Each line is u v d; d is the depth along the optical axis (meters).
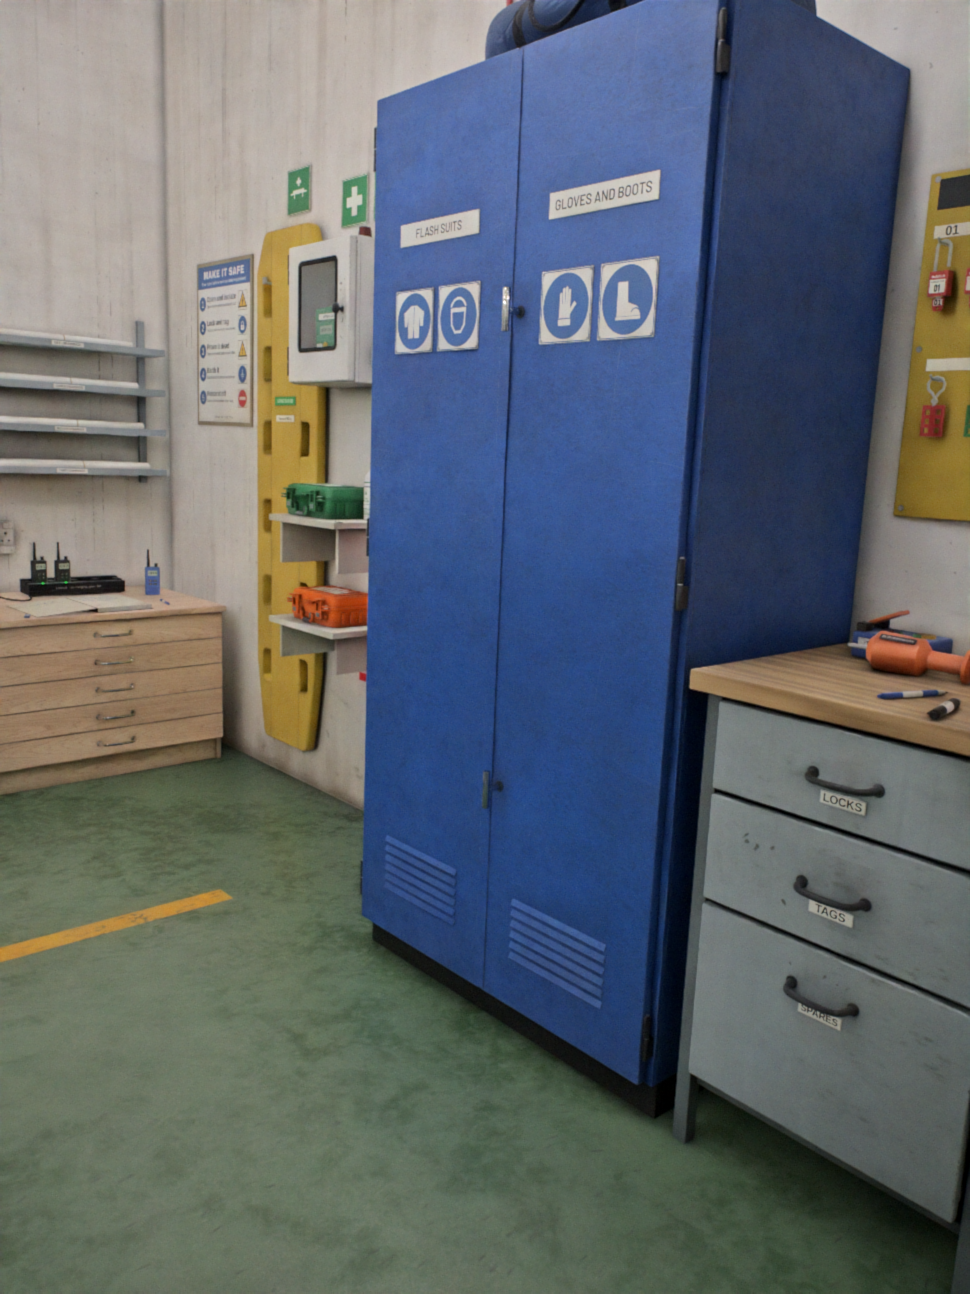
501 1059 2.184
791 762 1.665
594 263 1.858
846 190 1.907
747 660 1.883
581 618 1.964
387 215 2.287
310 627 3.312
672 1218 1.748
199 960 2.544
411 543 2.335
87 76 4.036
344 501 3.280
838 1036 1.649
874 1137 1.618
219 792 3.765
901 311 2.042
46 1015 2.275
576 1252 1.664
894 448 2.079
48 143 3.983
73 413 4.212
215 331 4.090
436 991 2.447
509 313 1.981
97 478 4.320
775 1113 1.754
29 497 4.153
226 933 2.690
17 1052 2.135
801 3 1.901
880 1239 1.721
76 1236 1.652
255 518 4.008
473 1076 2.121
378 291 2.337
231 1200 1.745
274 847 3.276
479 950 2.285
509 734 2.149
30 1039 2.183
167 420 4.477
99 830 3.354
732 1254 1.674
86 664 3.733
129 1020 2.270
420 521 2.303
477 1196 1.779
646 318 1.780
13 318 4.005
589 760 1.984
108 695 3.806
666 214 1.731
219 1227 1.684
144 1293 1.548
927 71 1.961
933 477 2.012
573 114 1.861
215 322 4.083
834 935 1.637
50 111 3.969
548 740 2.063
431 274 2.195
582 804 2.009
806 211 1.836
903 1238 1.725
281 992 2.413
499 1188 1.801
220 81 3.894
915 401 2.024
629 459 1.840
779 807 1.690
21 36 3.862
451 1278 1.601
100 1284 1.561
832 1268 1.654
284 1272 1.598
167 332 4.413
